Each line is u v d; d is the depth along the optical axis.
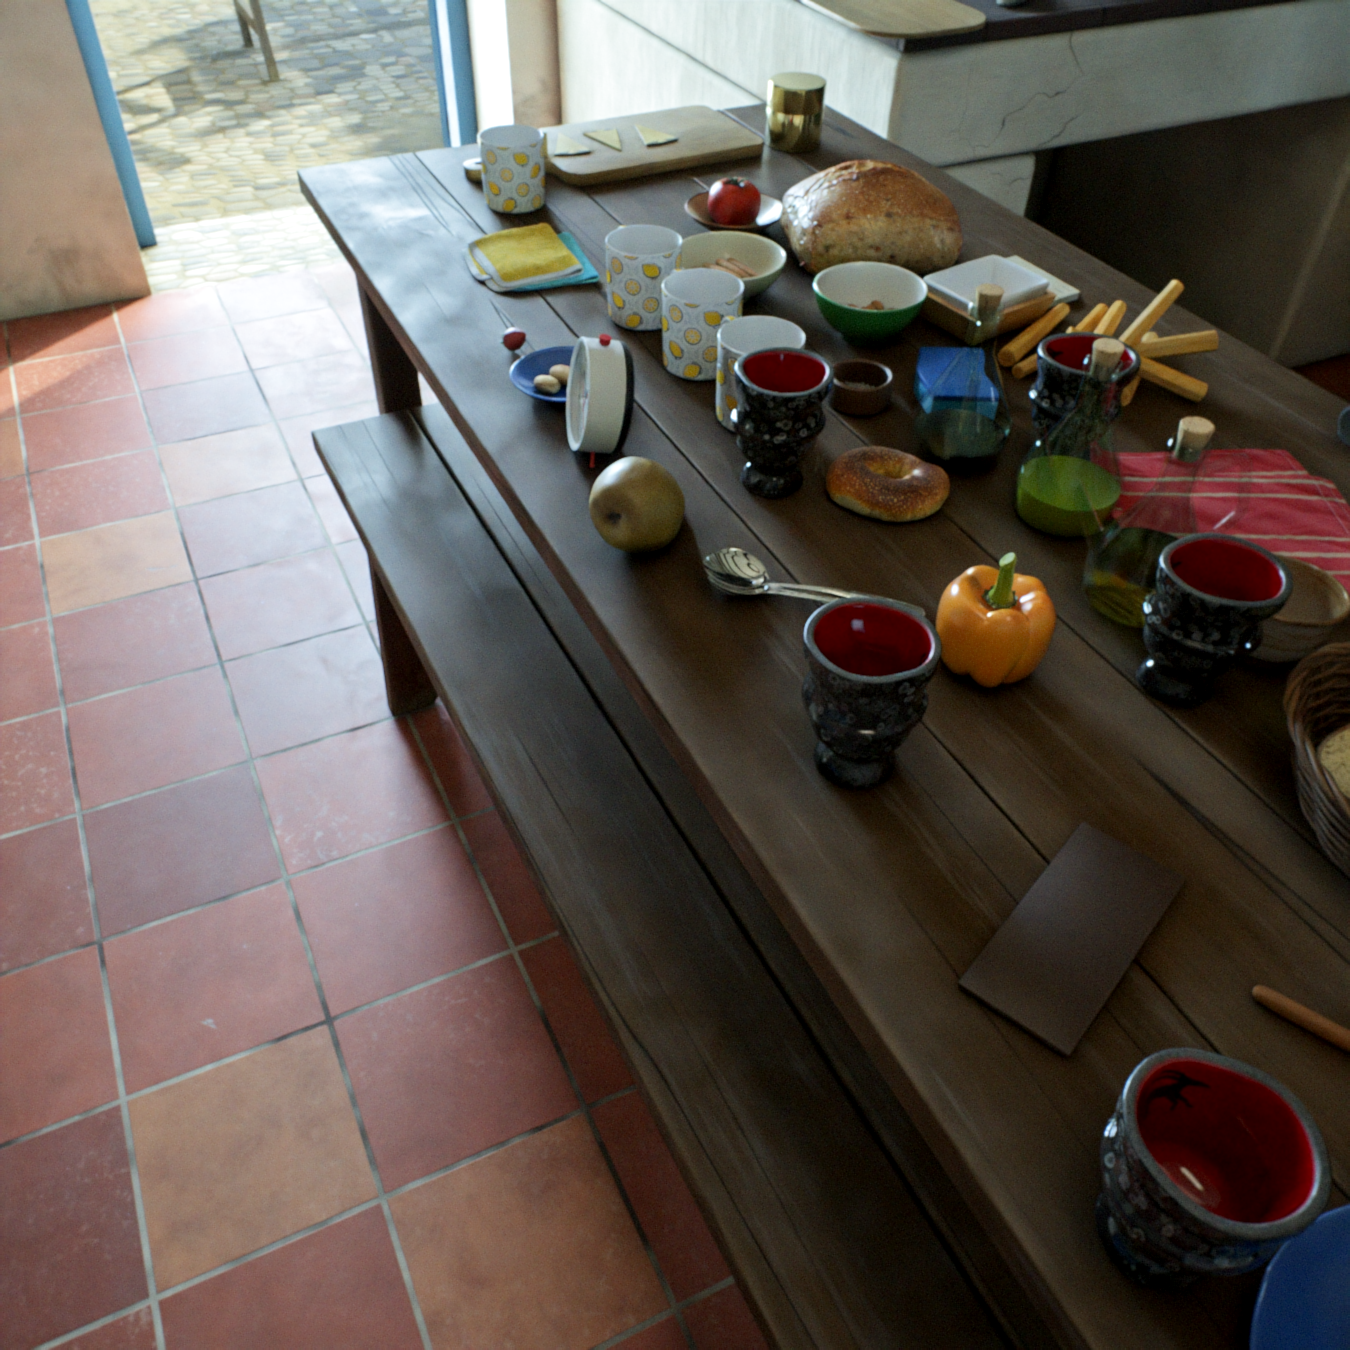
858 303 1.293
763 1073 0.976
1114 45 1.997
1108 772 0.809
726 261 1.339
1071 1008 0.665
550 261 1.358
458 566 1.470
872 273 1.286
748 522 1.018
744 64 2.257
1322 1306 0.549
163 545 2.235
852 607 0.768
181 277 3.087
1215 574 0.841
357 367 2.751
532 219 1.493
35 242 2.820
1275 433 1.140
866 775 0.787
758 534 1.005
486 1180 1.358
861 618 0.773
